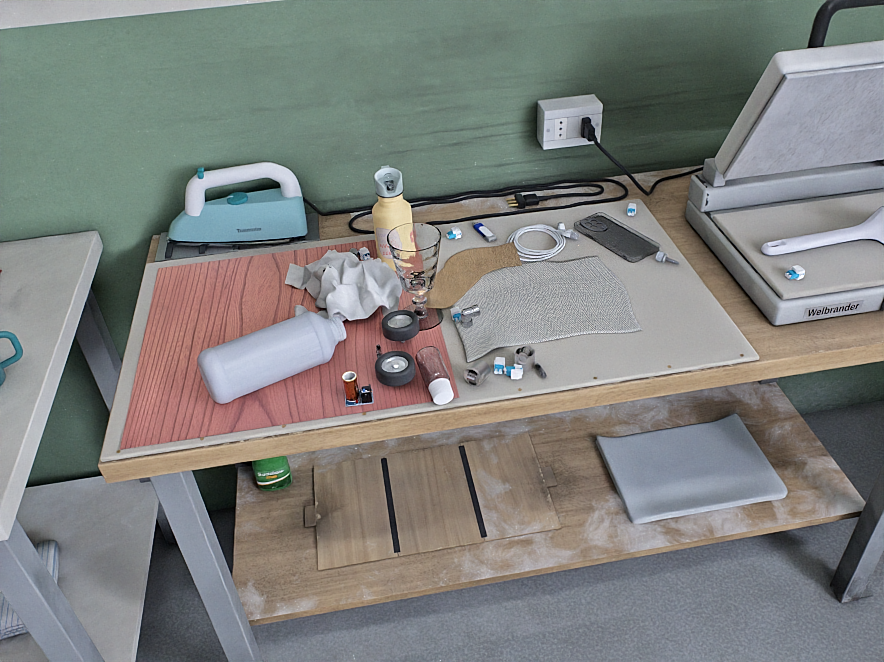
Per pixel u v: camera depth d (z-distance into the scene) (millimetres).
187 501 1259
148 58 1402
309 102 1501
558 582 1920
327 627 1856
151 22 1367
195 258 1516
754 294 1314
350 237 1548
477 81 1531
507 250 1473
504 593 1903
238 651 1541
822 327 1272
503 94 1557
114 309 1708
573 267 1422
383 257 1427
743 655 1751
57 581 1698
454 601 1893
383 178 1376
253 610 1620
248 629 1554
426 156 1611
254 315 1359
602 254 1456
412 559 1698
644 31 1526
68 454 1938
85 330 1616
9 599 1181
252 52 1426
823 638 1772
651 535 1715
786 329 1273
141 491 1887
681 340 1252
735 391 2053
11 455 1098
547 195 1656
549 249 1478
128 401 1204
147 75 1420
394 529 1757
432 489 1842
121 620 1616
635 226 1527
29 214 1543
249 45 1418
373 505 1814
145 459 1121
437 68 1502
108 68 1401
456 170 1642
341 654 1801
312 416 1156
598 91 1587
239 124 1504
